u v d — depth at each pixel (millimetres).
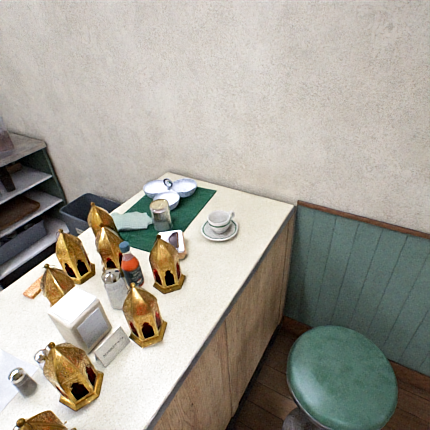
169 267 931
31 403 728
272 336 1715
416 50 840
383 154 1036
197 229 1229
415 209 1080
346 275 1403
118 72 1442
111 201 2020
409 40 836
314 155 1168
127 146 1703
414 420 1438
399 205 1103
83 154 1970
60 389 677
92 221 1064
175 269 949
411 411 1470
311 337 1092
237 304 1016
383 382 952
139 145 1647
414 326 1360
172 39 1205
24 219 2220
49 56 1627
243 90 1171
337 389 940
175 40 1201
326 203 1255
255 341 1398
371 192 1131
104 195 2111
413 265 1201
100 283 1025
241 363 1283
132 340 849
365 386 942
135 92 1456
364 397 918
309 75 1020
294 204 1340
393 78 903
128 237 1204
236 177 1425
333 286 1481
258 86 1132
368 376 966
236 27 1055
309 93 1052
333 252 1370
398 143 993
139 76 1391
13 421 698
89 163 1991
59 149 2088
